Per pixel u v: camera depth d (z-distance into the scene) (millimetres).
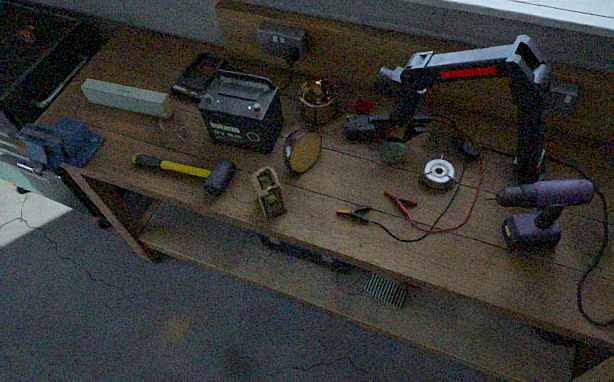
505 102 1373
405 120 1249
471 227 1246
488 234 1230
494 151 1360
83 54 1847
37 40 1787
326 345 2014
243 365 2003
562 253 1184
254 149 1438
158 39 1775
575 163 1319
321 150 1428
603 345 1083
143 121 1559
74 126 1473
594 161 1317
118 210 1943
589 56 1214
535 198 1026
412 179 1342
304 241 1270
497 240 1219
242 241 2057
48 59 1751
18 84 1673
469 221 1255
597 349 1903
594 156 1326
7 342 2155
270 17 1465
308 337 2039
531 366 1681
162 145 1497
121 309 2190
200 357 2038
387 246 1238
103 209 1916
